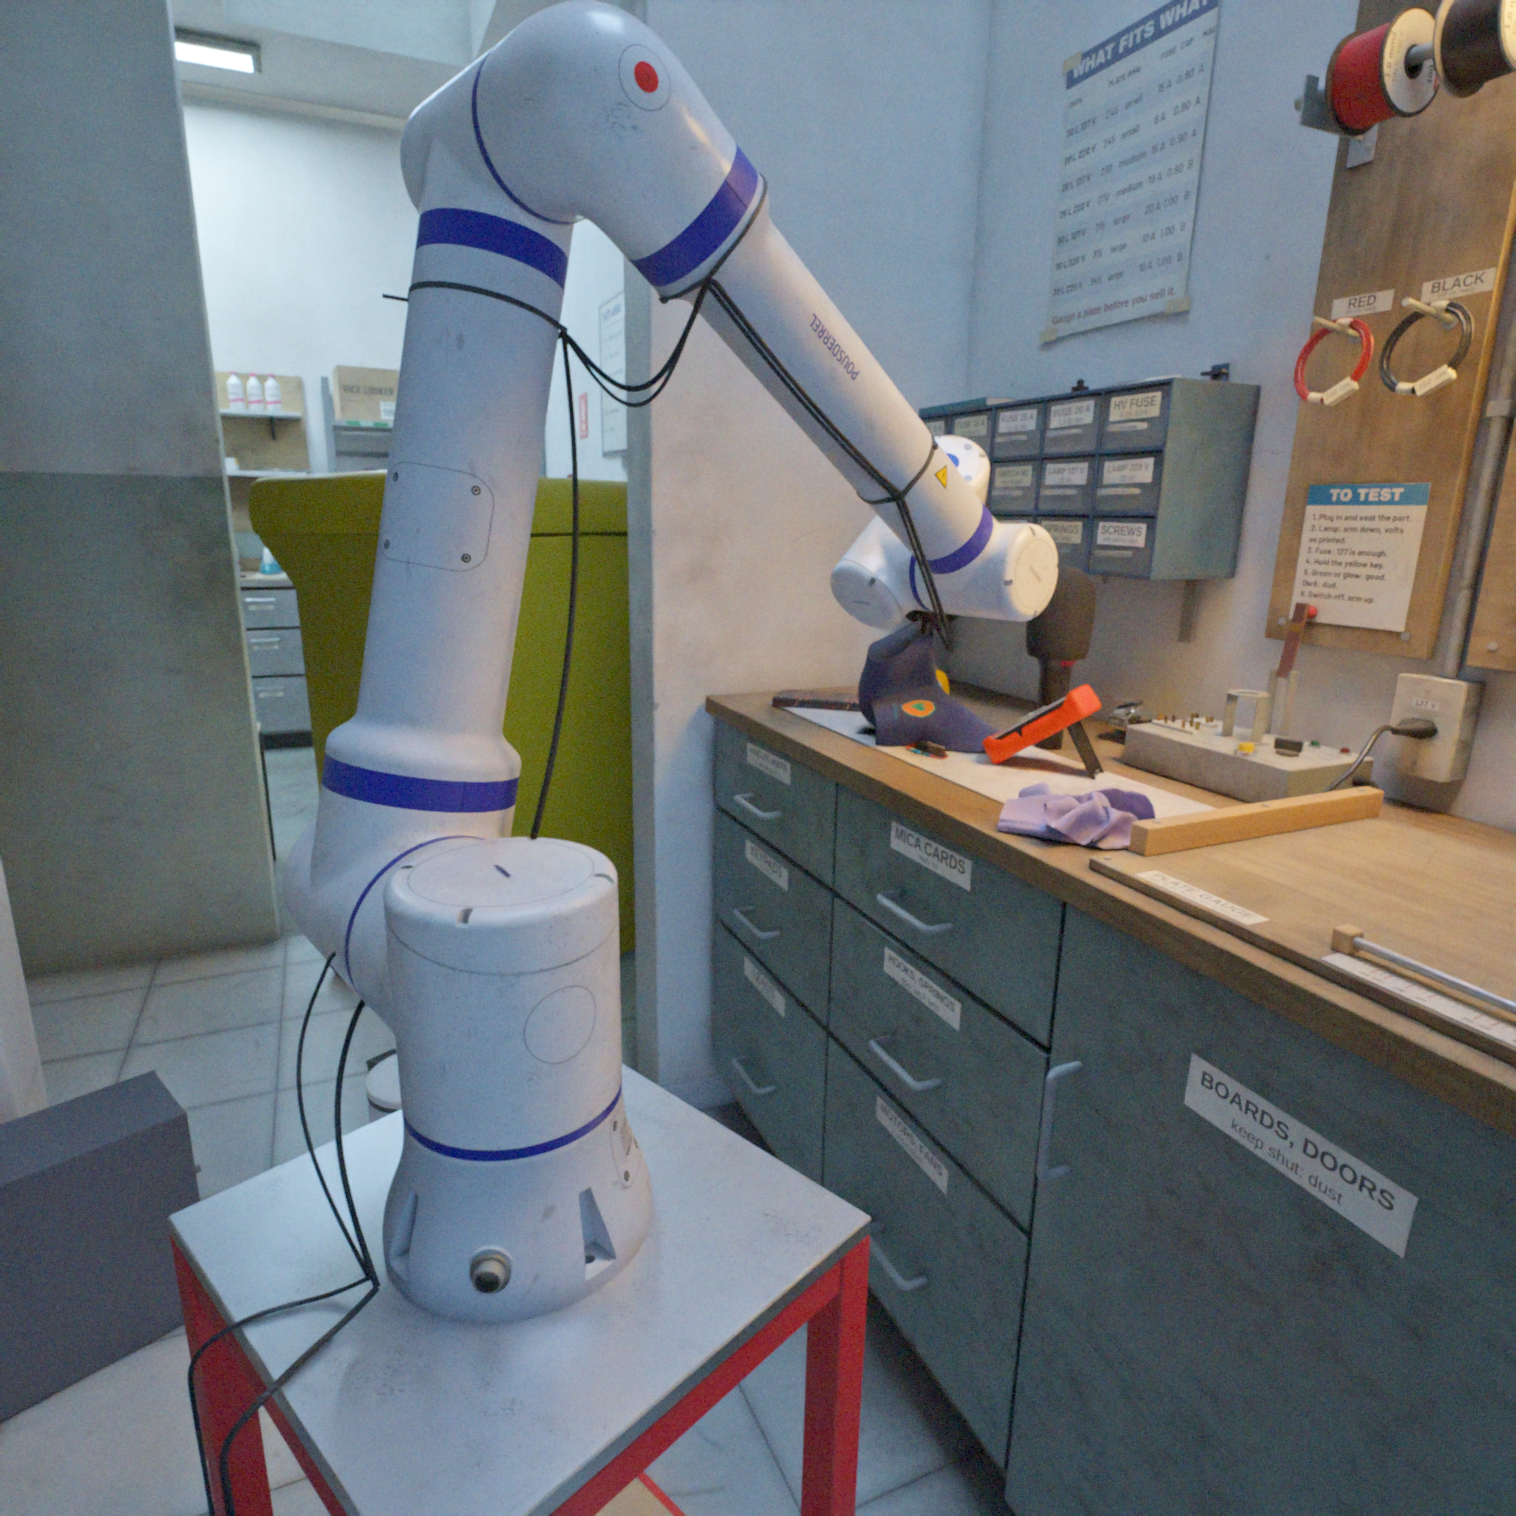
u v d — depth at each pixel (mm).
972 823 1053
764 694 1786
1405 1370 668
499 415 732
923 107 1705
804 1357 1430
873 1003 1319
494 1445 554
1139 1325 903
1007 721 1582
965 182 1772
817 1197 759
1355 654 1207
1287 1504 768
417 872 658
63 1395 1351
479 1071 613
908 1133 1263
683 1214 738
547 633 2307
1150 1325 890
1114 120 1473
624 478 3975
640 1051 2067
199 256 2386
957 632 1967
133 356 2326
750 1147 817
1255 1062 759
